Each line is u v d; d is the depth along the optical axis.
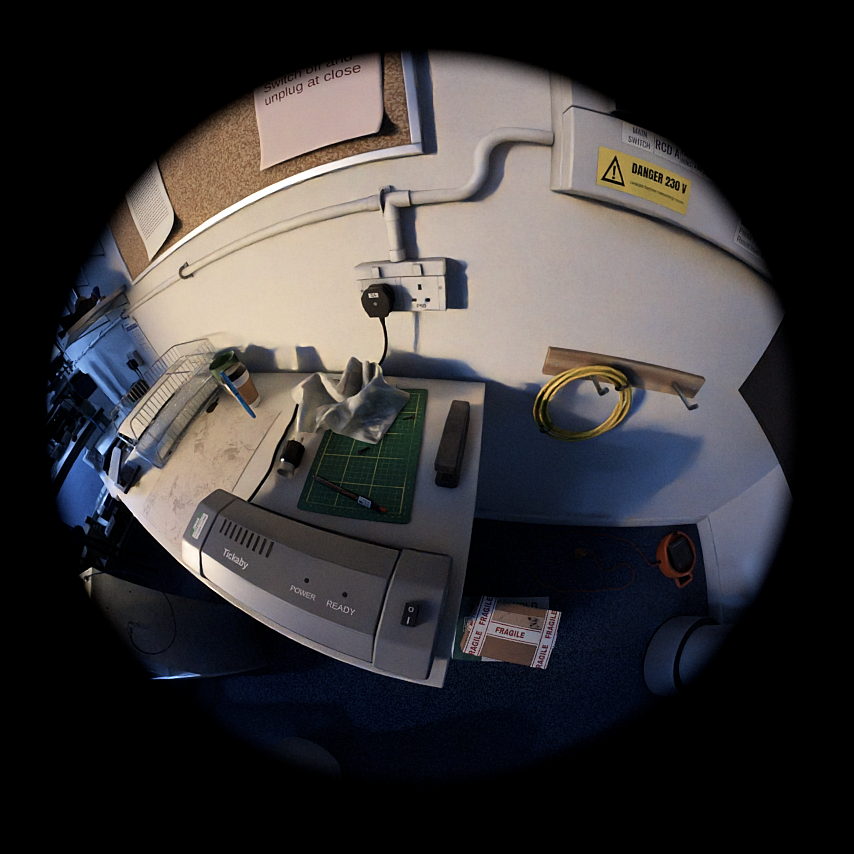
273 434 0.451
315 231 0.324
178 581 0.886
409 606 0.183
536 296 0.352
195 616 0.525
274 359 0.589
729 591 0.468
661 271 0.244
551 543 1.008
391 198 0.256
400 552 0.239
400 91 0.136
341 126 0.176
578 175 0.146
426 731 0.505
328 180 0.254
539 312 0.372
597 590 0.813
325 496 0.354
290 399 0.516
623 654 0.584
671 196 0.116
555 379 0.407
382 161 0.229
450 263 0.343
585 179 0.147
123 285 0.397
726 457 0.477
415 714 0.564
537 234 0.276
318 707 0.564
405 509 0.334
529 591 0.881
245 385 0.462
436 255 0.337
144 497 0.356
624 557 0.884
